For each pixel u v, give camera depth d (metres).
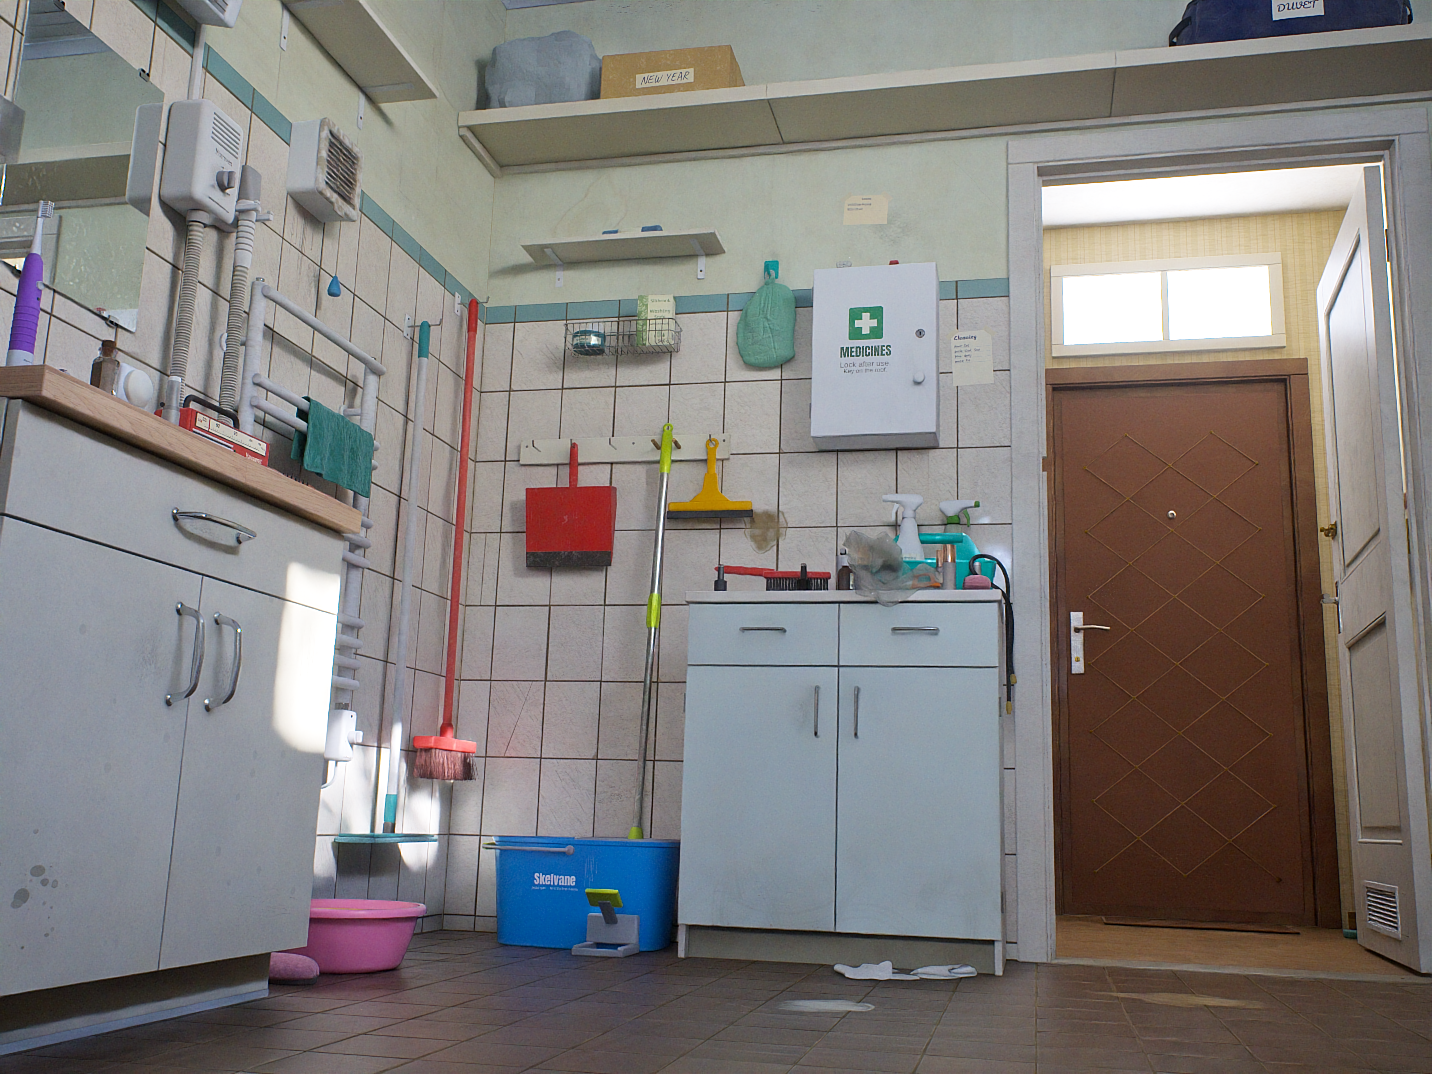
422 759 3.350
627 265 3.867
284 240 2.879
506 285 3.940
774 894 3.042
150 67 2.453
